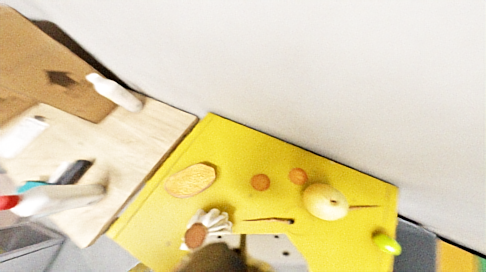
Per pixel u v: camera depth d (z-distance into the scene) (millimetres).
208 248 75
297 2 101
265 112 283
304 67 152
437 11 73
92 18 235
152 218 280
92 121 521
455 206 271
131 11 181
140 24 199
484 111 105
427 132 150
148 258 247
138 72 386
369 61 116
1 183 1232
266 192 303
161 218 280
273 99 232
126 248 254
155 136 484
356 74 132
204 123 392
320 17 103
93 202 364
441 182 221
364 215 276
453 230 421
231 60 191
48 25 352
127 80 511
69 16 261
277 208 287
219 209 288
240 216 281
